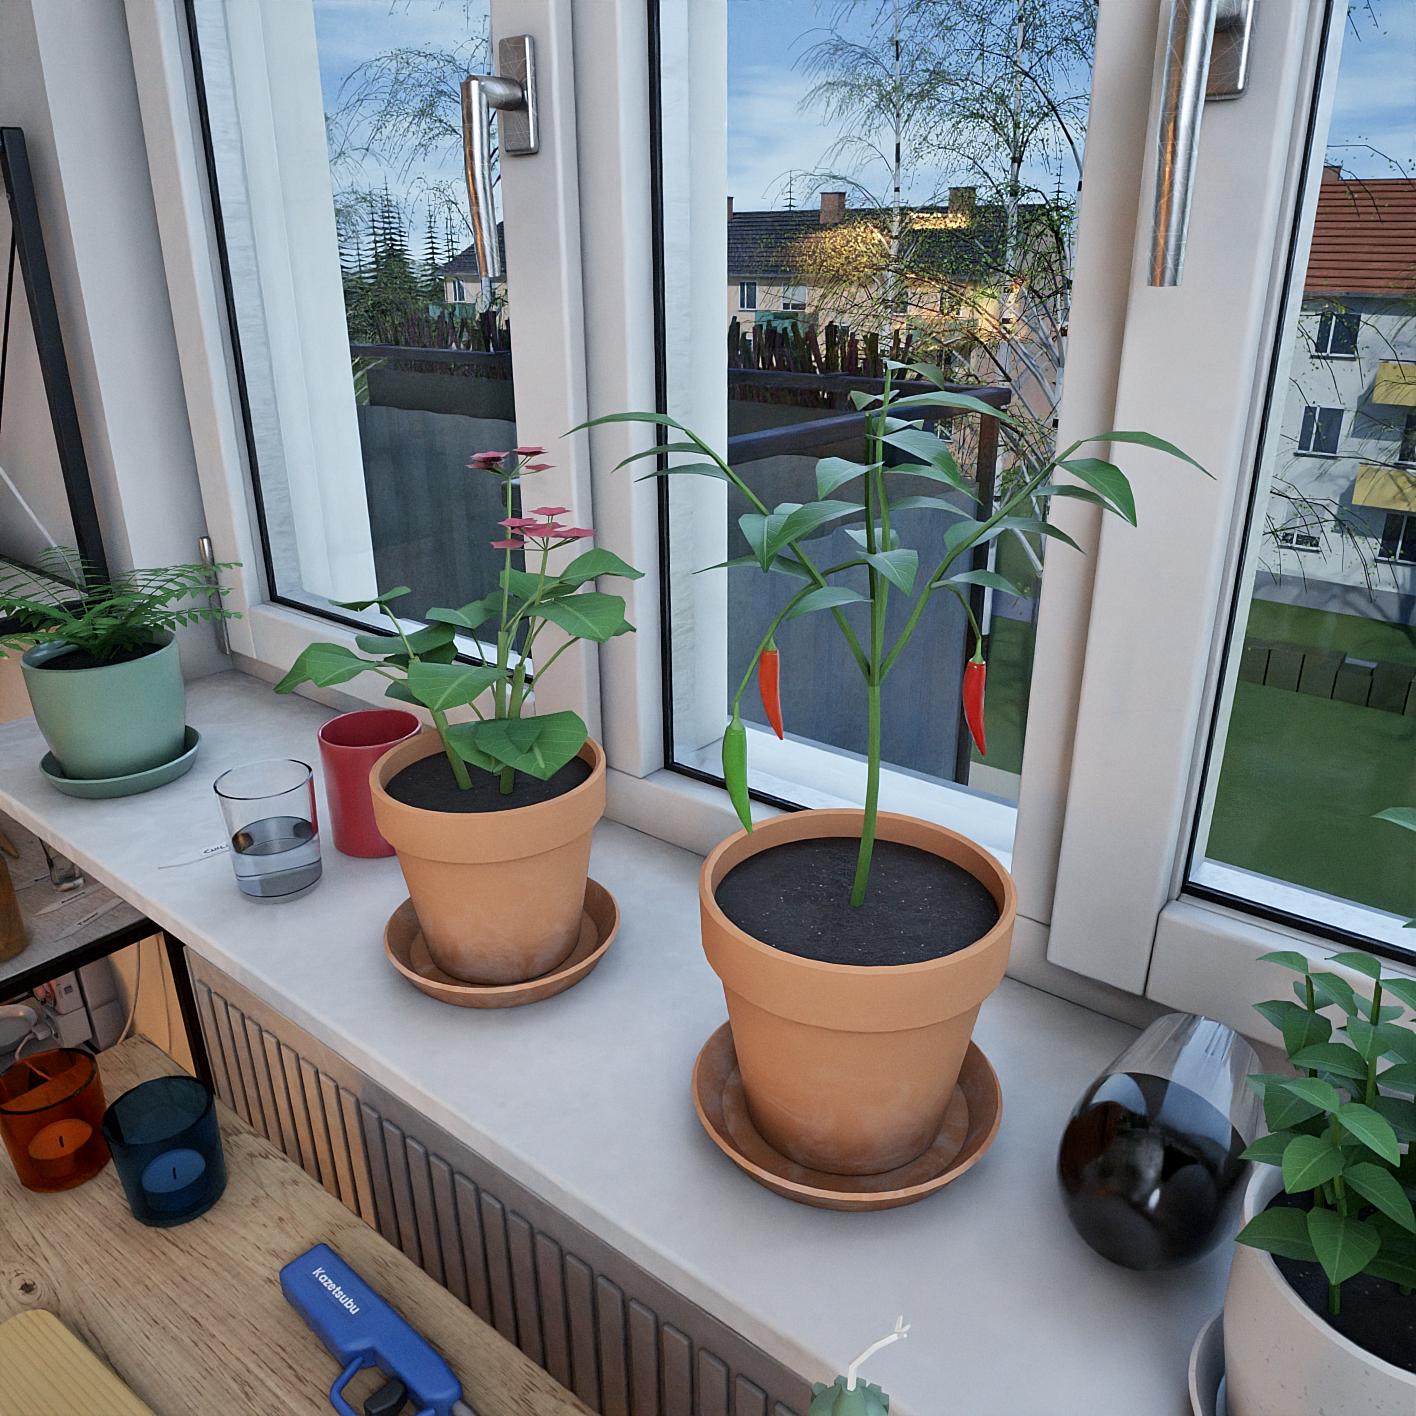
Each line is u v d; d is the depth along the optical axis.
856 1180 0.569
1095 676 0.616
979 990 0.521
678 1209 0.560
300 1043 1.048
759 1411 0.740
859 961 0.524
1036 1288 0.514
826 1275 0.522
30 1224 0.684
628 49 0.721
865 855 0.556
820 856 0.618
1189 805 0.625
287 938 0.785
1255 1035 0.618
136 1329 0.617
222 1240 0.676
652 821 0.918
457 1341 0.613
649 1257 0.545
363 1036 0.686
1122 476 0.446
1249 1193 0.419
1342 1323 0.381
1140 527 0.576
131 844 0.912
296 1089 1.076
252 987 0.758
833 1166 0.568
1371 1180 0.354
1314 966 0.586
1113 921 0.654
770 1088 0.562
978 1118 0.600
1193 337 0.533
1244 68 0.479
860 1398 0.273
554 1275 0.861
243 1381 0.588
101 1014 1.662
